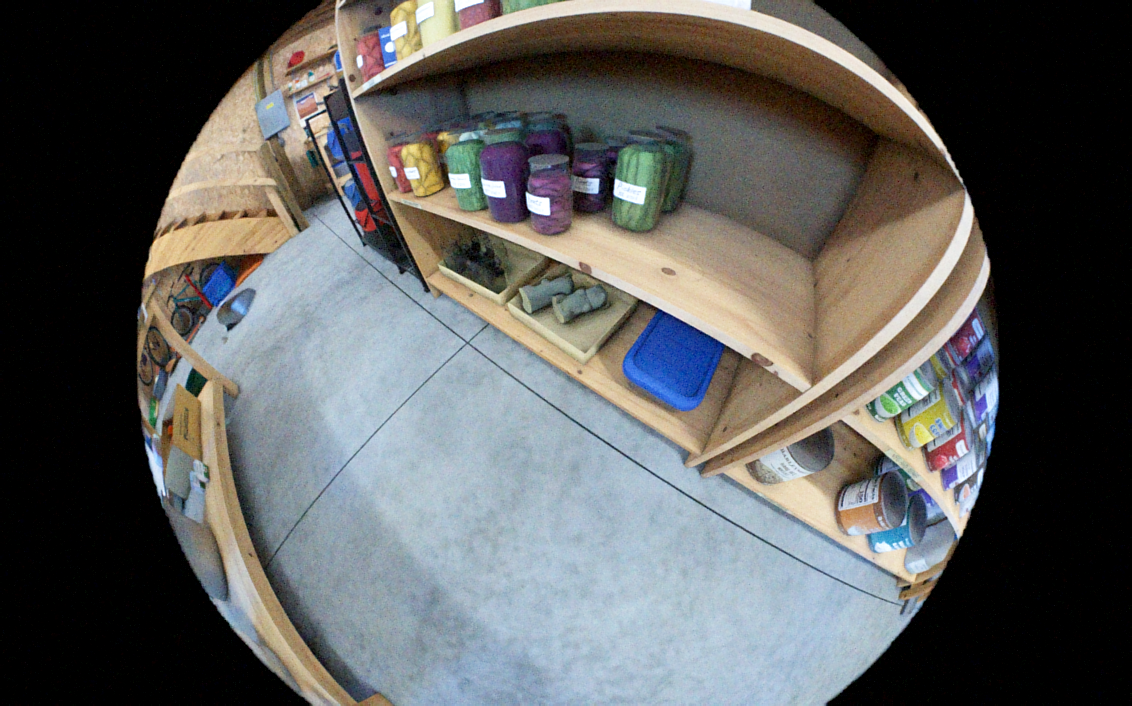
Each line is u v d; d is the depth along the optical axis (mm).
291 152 1620
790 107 265
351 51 270
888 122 83
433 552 557
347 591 450
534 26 172
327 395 810
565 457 715
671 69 342
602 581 529
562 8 130
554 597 508
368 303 1087
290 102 1161
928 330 125
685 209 530
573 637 446
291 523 527
